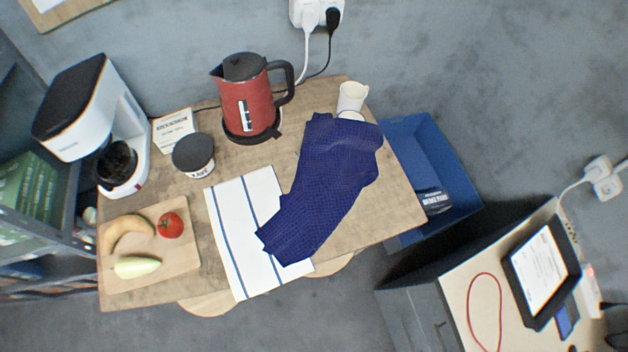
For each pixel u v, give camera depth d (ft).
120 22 1.321
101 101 1.284
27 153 1.227
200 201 1.929
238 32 1.913
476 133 3.469
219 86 1.753
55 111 1.024
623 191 1.348
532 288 1.698
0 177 1.079
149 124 2.169
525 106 2.451
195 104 2.420
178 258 1.641
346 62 2.687
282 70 2.503
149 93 2.052
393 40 2.557
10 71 0.981
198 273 1.657
